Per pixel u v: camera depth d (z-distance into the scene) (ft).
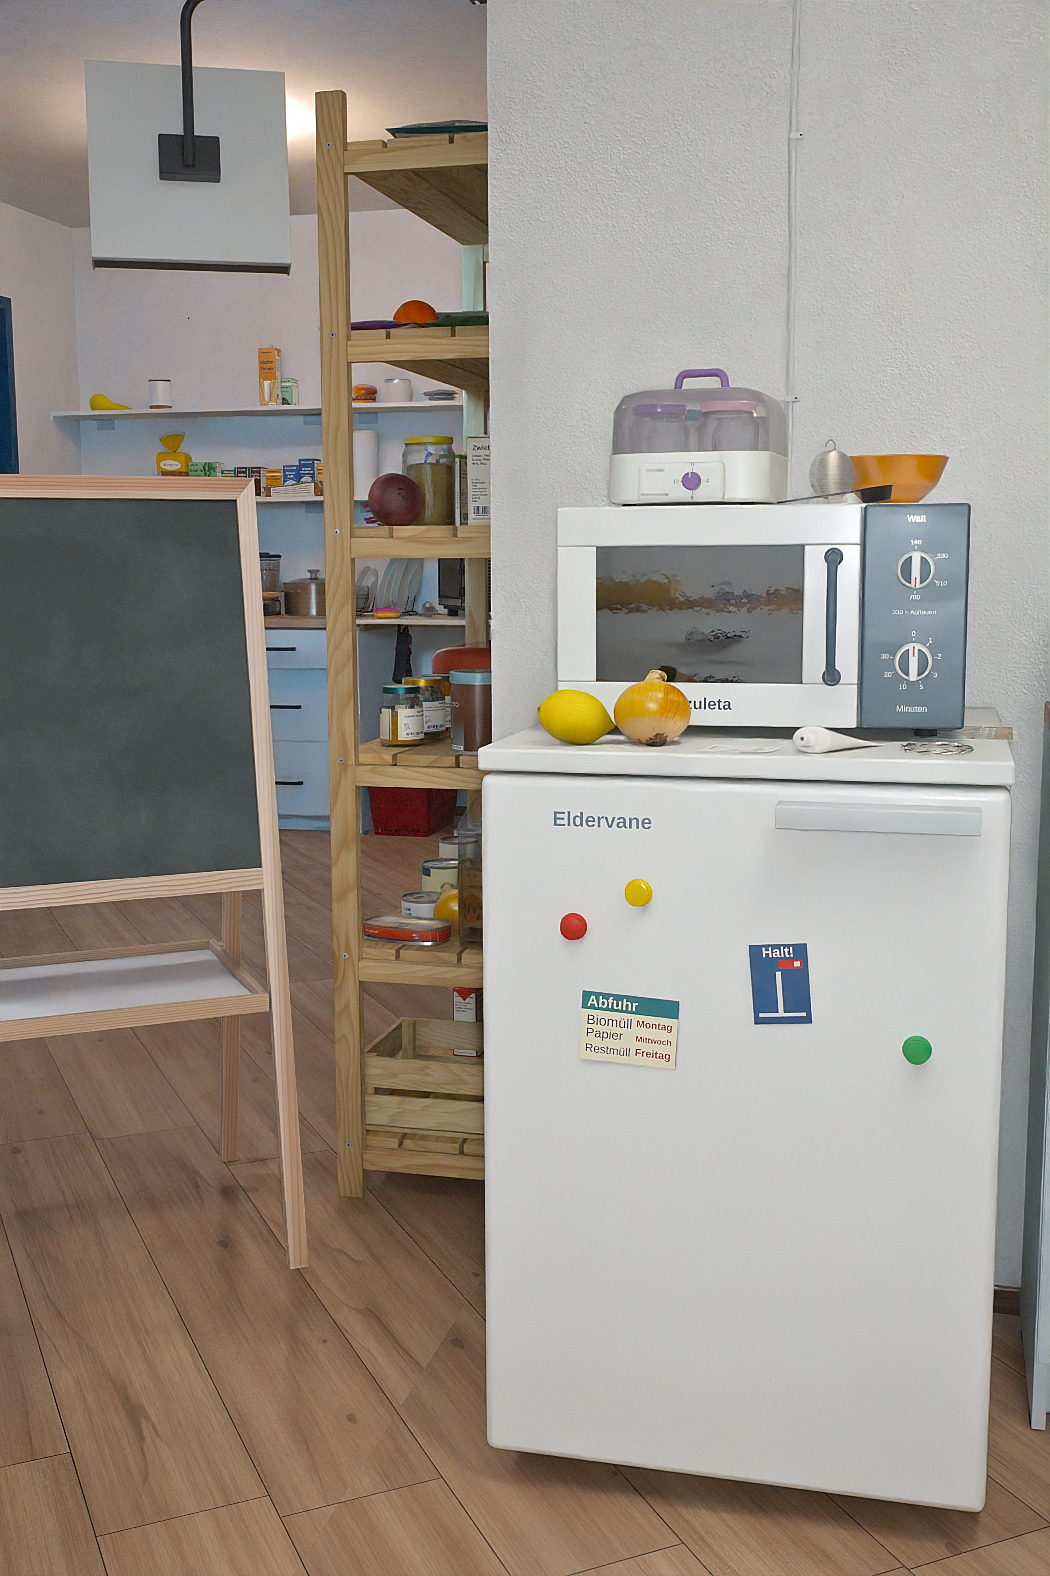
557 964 5.736
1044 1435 6.427
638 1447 5.911
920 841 5.368
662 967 5.643
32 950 14.418
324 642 19.950
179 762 7.892
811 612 5.817
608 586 5.991
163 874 7.835
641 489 6.110
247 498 8.063
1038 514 6.980
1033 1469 6.189
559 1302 5.910
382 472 21.440
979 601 7.088
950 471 7.044
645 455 6.159
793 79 6.955
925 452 7.059
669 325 7.252
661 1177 5.748
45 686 7.670
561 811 5.656
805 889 5.484
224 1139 9.312
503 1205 5.912
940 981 5.415
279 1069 7.974
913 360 7.019
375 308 21.162
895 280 6.993
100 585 7.793
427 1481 6.128
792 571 5.838
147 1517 5.901
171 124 8.022
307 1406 6.667
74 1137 9.768
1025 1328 7.002
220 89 8.080
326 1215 8.598
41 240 21.316
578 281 7.324
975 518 7.045
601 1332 5.885
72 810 7.688
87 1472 6.192
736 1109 5.647
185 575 7.951
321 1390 6.794
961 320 6.950
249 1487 6.088
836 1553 5.673
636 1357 5.865
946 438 7.030
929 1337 5.589
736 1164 5.674
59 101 15.903
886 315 7.022
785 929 5.519
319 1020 12.211
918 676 5.694
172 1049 11.505
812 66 6.958
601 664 6.037
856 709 5.834
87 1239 8.307
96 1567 5.610
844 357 7.088
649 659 5.995
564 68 7.212
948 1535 5.774
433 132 8.278
